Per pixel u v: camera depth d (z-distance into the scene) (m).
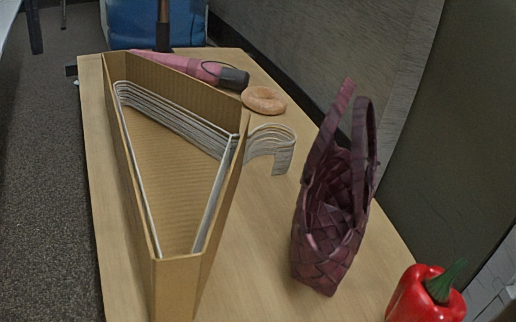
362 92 0.556
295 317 0.396
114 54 0.567
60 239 0.627
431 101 0.464
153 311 0.370
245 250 0.445
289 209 0.486
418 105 0.498
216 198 0.461
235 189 0.500
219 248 0.447
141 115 0.609
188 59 0.649
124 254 0.442
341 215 0.478
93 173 0.525
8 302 0.561
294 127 0.605
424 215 0.561
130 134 0.575
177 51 0.798
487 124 0.366
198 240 0.391
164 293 0.344
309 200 0.445
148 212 0.403
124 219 0.473
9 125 0.842
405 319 0.321
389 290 0.415
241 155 0.453
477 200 0.430
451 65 0.390
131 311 0.401
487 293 0.442
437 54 0.408
